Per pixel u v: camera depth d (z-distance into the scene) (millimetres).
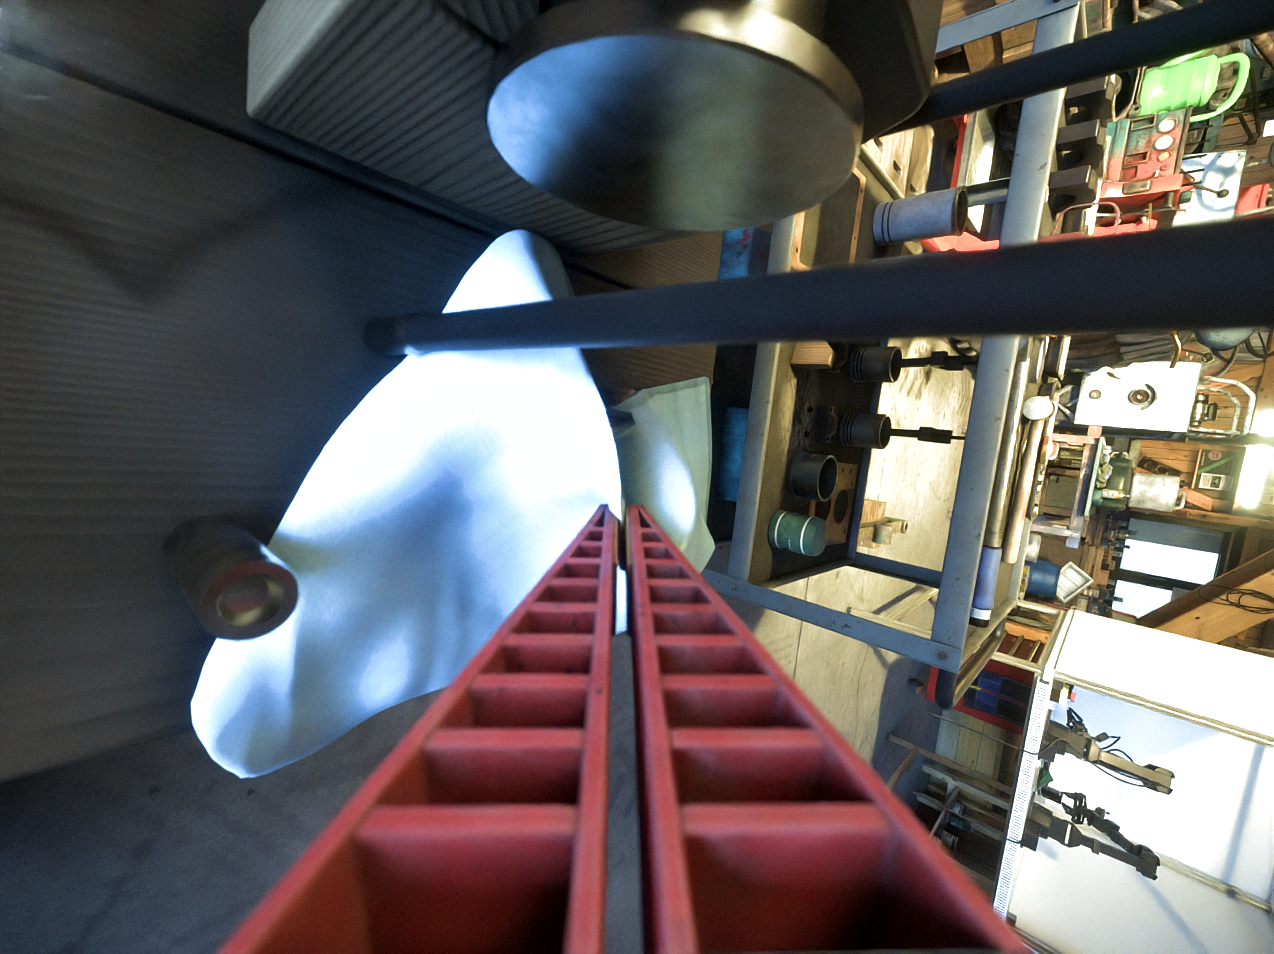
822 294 64
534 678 68
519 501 161
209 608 100
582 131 102
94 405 117
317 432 149
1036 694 2248
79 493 117
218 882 860
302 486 139
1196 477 6944
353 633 150
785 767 58
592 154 111
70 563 118
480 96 108
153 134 117
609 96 90
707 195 124
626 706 1569
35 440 111
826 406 1124
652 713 62
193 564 108
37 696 117
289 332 141
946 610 764
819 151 100
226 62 124
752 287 71
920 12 112
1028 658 3628
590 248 196
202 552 110
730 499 1389
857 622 844
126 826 764
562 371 140
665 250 241
